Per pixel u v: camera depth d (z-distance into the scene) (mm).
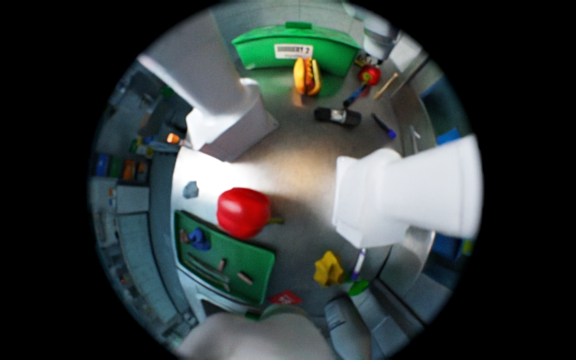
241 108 118
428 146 88
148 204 1214
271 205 187
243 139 162
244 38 89
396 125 173
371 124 179
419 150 116
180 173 204
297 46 118
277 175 188
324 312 169
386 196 86
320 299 172
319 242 179
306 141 187
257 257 182
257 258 182
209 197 195
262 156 191
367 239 103
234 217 116
